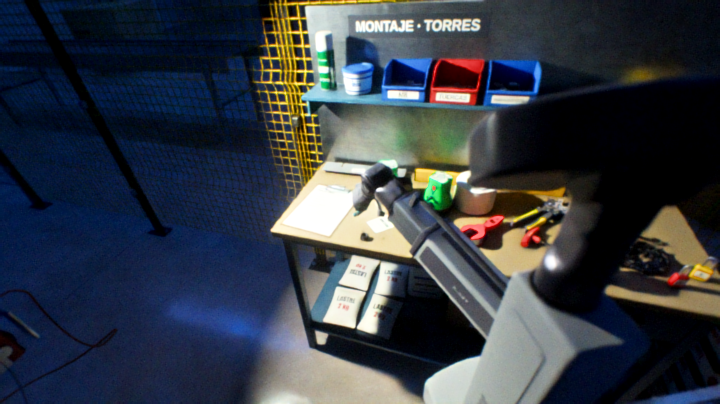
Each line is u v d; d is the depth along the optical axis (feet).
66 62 6.402
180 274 7.948
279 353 6.204
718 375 4.003
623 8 3.210
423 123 4.571
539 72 3.454
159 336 6.664
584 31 3.411
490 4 3.525
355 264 6.563
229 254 8.369
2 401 5.844
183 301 7.310
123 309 7.252
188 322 6.875
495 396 1.523
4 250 9.101
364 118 4.812
